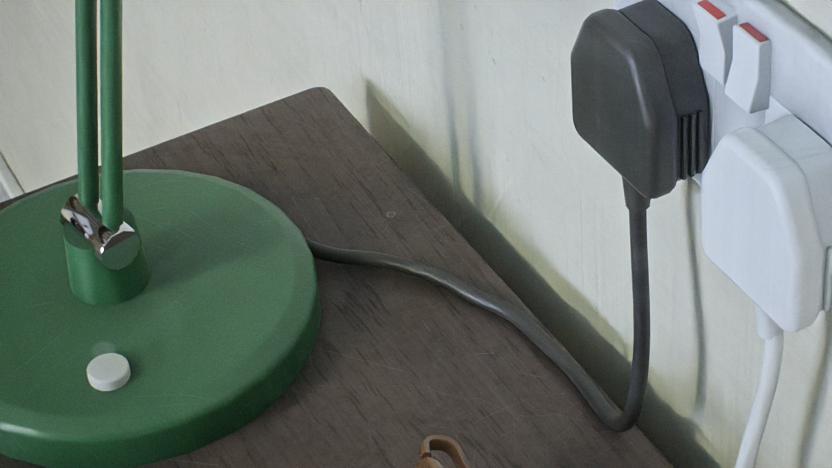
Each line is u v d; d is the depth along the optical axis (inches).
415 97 34.57
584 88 25.43
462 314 30.89
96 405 28.36
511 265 33.32
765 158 22.29
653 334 29.33
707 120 24.82
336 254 31.71
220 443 28.82
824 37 22.41
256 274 30.53
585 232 30.22
